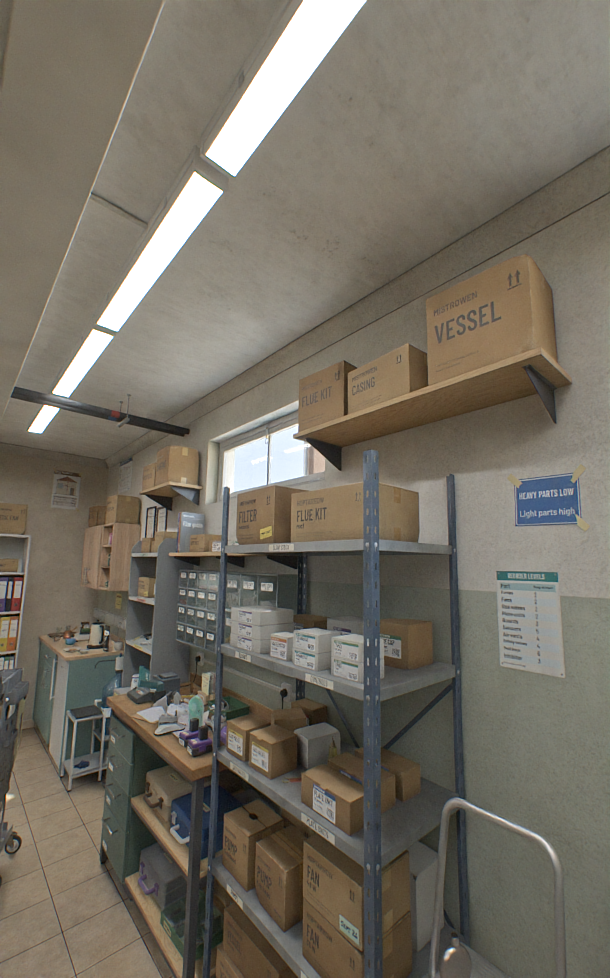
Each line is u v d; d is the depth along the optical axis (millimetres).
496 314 1316
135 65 872
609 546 1256
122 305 2015
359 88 1150
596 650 1255
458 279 1752
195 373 2916
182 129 1267
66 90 921
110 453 5107
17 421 3973
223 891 2142
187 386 3133
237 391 3052
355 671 1320
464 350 1384
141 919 2210
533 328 1233
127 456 4915
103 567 4314
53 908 2274
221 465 3374
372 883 1143
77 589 5143
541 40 1042
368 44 1054
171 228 1544
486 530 1552
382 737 1807
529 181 1419
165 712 2223
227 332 2390
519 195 1472
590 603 1278
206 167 1330
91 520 4835
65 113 968
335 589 2115
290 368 2608
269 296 2061
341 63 1094
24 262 1453
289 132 1270
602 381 1314
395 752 1749
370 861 1155
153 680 2828
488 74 1114
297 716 1891
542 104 1184
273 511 1731
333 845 1382
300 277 1920
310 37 978
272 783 1553
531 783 1351
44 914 2236
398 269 1855
